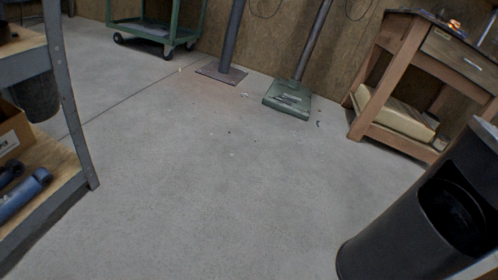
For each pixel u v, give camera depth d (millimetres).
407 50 988
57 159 525
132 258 497
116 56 1419
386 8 1332
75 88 989
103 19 1986
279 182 894
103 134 811
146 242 546
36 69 313
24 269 355
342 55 1615
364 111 1243
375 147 1394
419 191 537
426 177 433
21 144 480
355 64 1621
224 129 1082
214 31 1787
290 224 739
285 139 1162
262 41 1732
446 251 339
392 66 1057
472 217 443
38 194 424
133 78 1234
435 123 1453
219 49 1867
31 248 400
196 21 1775
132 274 464
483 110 1004
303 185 918
